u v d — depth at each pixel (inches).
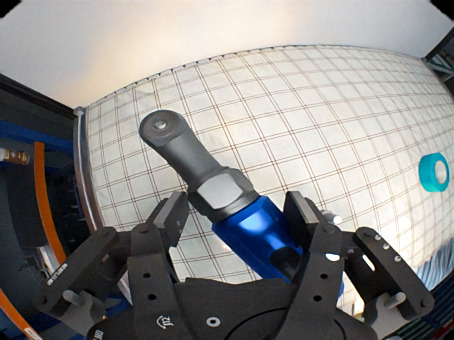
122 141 15.70
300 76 14.56
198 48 13.95
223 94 15.11
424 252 10.43
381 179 12.59
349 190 12.91
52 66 8.19
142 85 16.41
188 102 15.38
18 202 18.74
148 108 15.83
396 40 10.15
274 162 13.89
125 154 15.47
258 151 14.13
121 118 16.10
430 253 10.14
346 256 2.37
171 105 15.55
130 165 15.26
